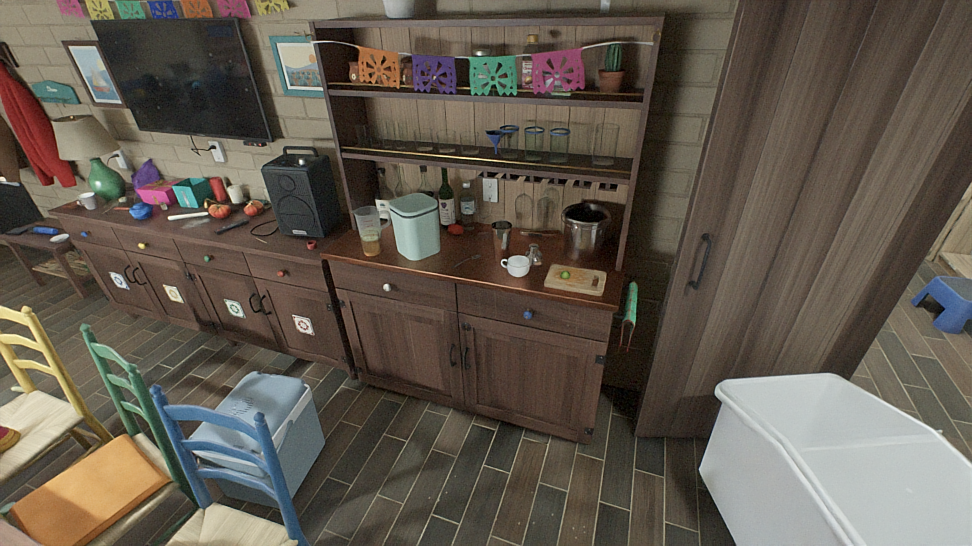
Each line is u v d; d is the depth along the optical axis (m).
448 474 2.028
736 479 1.605
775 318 1.716
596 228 1.701
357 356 2.290
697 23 1.456
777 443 1.348
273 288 2.260
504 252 1.784
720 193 1.446
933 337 2.685
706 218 1.498
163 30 2.106
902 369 2.477
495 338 1.879
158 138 2.629
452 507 1.897
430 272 1.783
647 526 1.806
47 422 1.796
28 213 3.657
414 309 1.953
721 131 1.337
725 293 1.663
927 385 2.375
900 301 2.988
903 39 1.182
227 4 1.970
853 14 1.157
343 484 2.002
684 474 1.991
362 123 2.024
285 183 2.027
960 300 2.644
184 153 2.621
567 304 1.652
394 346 2.143
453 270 1.789
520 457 2.089
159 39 2.142
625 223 1.636
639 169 1.769
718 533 1.775
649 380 1.936
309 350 2.466
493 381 2.030
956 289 2.720
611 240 1.957
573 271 1.723
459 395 2.170
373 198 2.210
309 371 2.607
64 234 3.185
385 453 2.130
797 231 1.508
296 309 2.303
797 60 1.222
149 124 2.478
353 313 2.126
